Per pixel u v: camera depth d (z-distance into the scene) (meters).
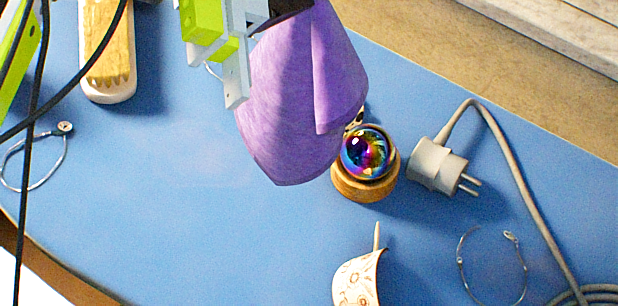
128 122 1.222
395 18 1.310
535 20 1.142
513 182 1.203
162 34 1.271
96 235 1.164
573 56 1.146
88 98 1.227
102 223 1.170
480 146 1.221
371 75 1.255
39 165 1.197
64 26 1.272
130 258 1.154
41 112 0.701
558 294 1.144
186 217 1.175
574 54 1.144
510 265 1.162
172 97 1.237
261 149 1.101
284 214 1.180
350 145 1.149
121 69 1.204
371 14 1.327
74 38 1.266
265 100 1.047
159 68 1.252
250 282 1.146
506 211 1.188
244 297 1.139
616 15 1.147
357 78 1.004
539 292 1.150
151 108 1.230
